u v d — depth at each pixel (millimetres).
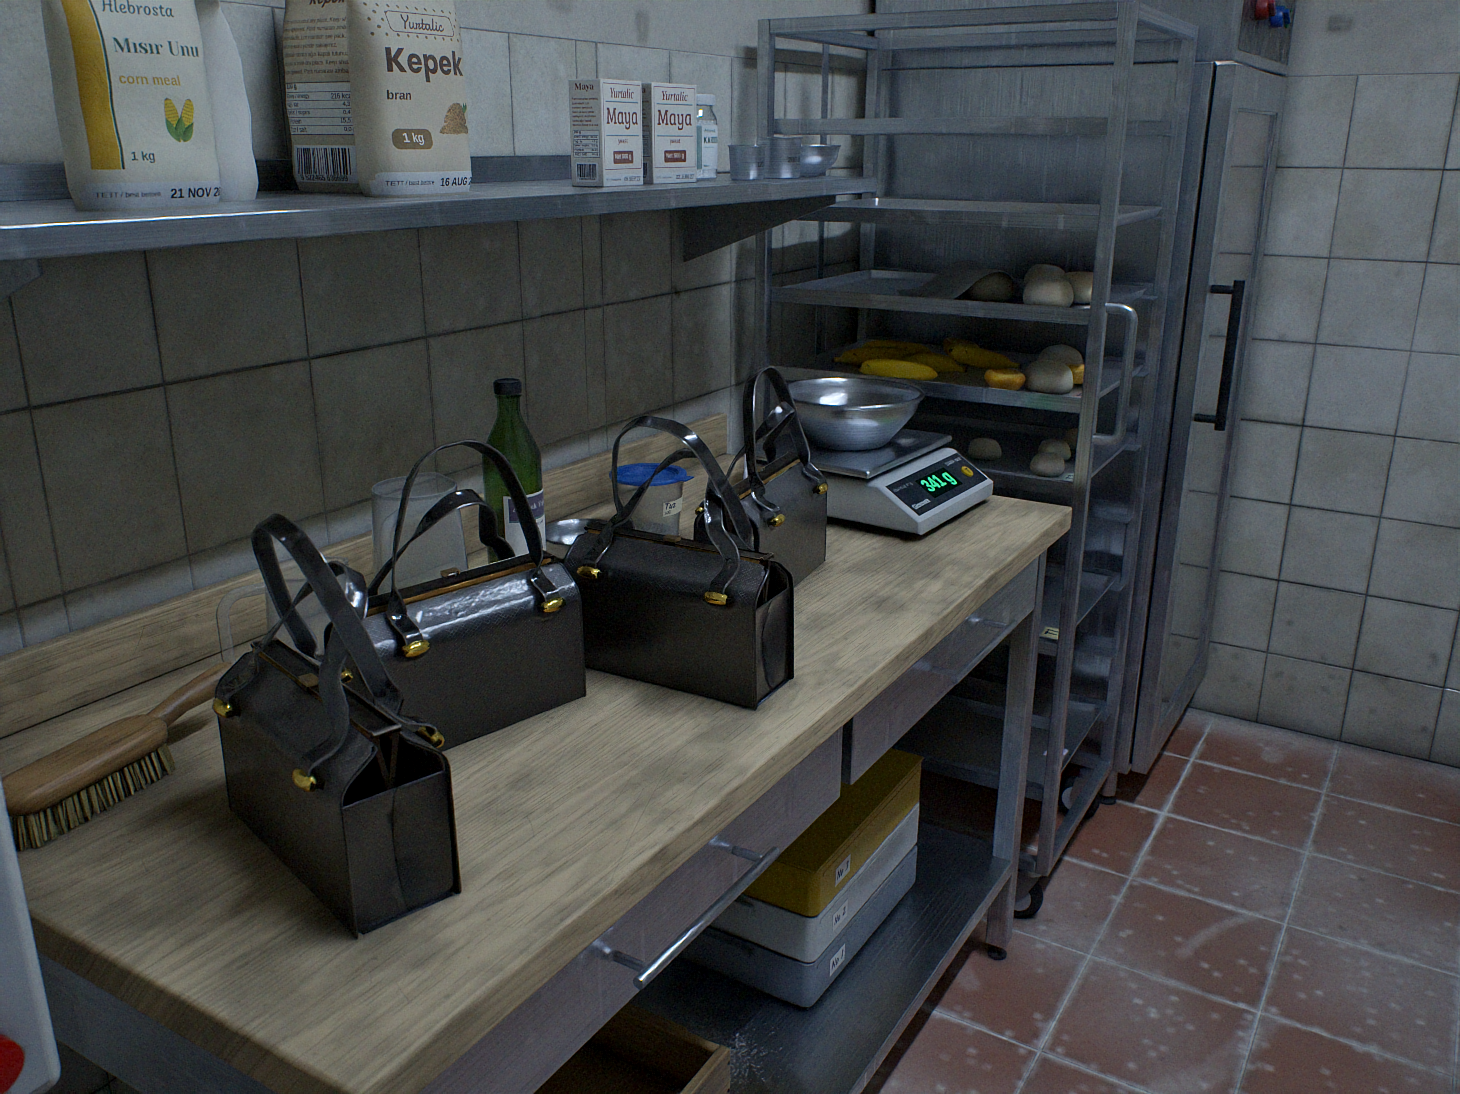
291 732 964
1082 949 2313
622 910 1014
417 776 989
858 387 2101
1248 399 3012
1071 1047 2063
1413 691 2993
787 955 1809
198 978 883
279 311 1456
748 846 1265
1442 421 2805
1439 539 2873
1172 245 2355
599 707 1306
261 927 940
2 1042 696
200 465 1400
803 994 1810
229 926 941
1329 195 2802
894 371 2300
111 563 1327
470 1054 919
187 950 913
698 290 2223
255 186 1199
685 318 2202
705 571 1302
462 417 1754
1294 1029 2107
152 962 900
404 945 920
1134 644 2654
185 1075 952
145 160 1014
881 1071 2009
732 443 2420
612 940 1066
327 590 926
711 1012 1819
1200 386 2492
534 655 1264
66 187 1208
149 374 1327
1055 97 2435
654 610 1329
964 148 2559
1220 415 2461
